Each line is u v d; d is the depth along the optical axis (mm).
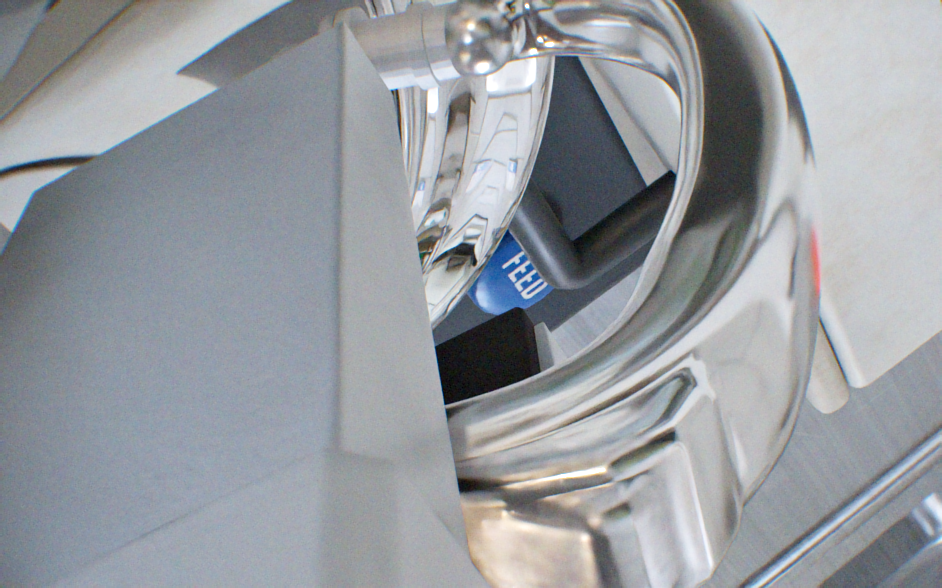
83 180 109
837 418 698
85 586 57
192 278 87
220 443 72
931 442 747
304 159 93
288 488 56
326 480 56
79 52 126
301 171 92
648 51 155
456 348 119
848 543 766
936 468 763
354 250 84
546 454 89
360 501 55
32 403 85
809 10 302
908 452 746
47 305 95
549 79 209
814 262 111
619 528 87
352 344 76
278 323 78
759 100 123
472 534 90
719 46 134
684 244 103
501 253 387
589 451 89
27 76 120
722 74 129
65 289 95
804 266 107
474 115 202
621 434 89
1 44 120
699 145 118
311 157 92
